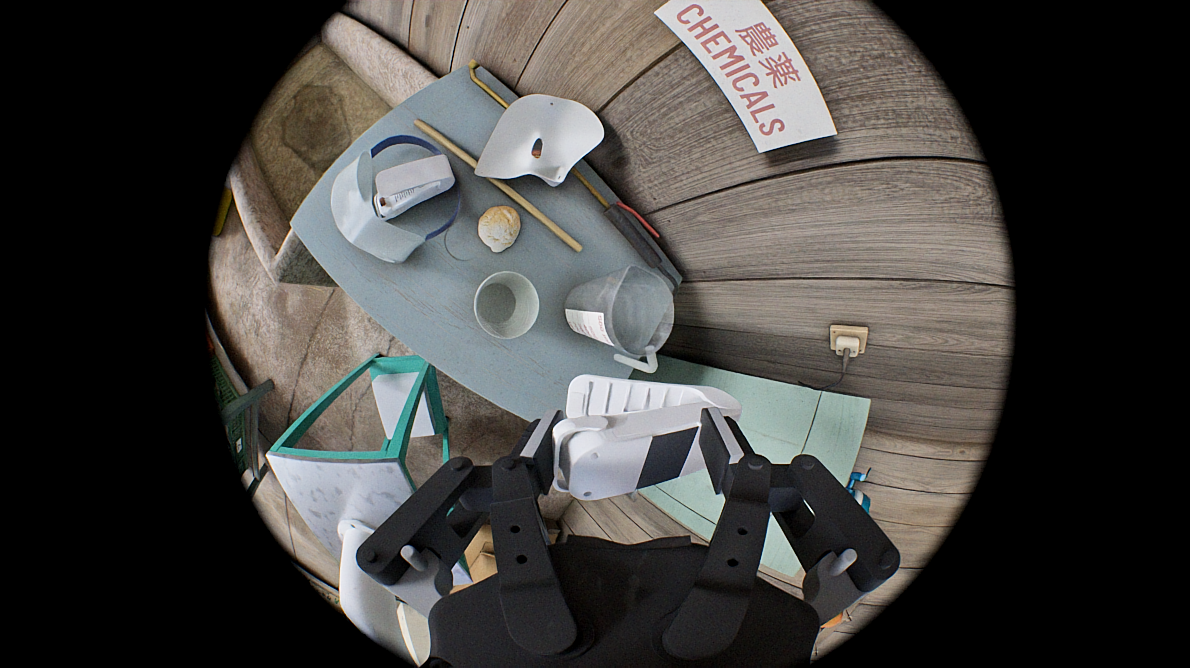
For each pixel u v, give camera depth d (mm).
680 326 780
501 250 309
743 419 621
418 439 854
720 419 91
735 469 66
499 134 280
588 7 135
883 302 239
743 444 78
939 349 163
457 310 286
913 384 261
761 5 62
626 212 436
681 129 260
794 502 50
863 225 194
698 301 603
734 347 688
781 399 573
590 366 408
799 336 463
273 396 312
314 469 114
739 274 437
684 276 542
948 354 141
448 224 246
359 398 687
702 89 195
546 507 1248
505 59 239
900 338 244
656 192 386
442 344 275
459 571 227
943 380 168
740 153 244
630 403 149
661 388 147
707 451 91
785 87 129
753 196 285
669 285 508
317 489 105
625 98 253
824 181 196
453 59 245
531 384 350
